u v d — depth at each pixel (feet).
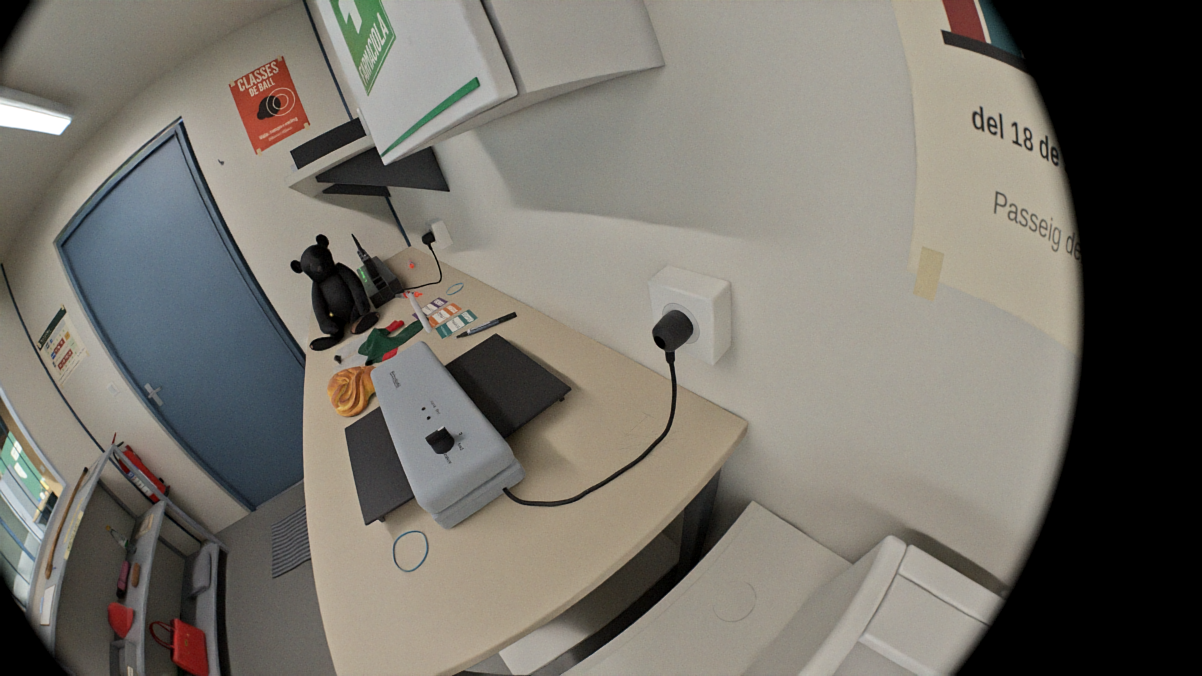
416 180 2.595
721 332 1.047
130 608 1.460
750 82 0.592
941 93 0.182
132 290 3.499
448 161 2.456
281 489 5.772
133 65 1.907
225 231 4.227
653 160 1.014
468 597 1.000
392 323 3.200
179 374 4.278
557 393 1.619
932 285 0.382
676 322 1.072
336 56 3.616
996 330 0.209
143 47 1.792
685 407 1.396
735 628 0.876
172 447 4.306
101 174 2.580
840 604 0.411
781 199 0.702
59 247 2.266
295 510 5.273
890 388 0.570
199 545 4.706
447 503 1.205
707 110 0.746
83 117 1.679
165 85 2.816
